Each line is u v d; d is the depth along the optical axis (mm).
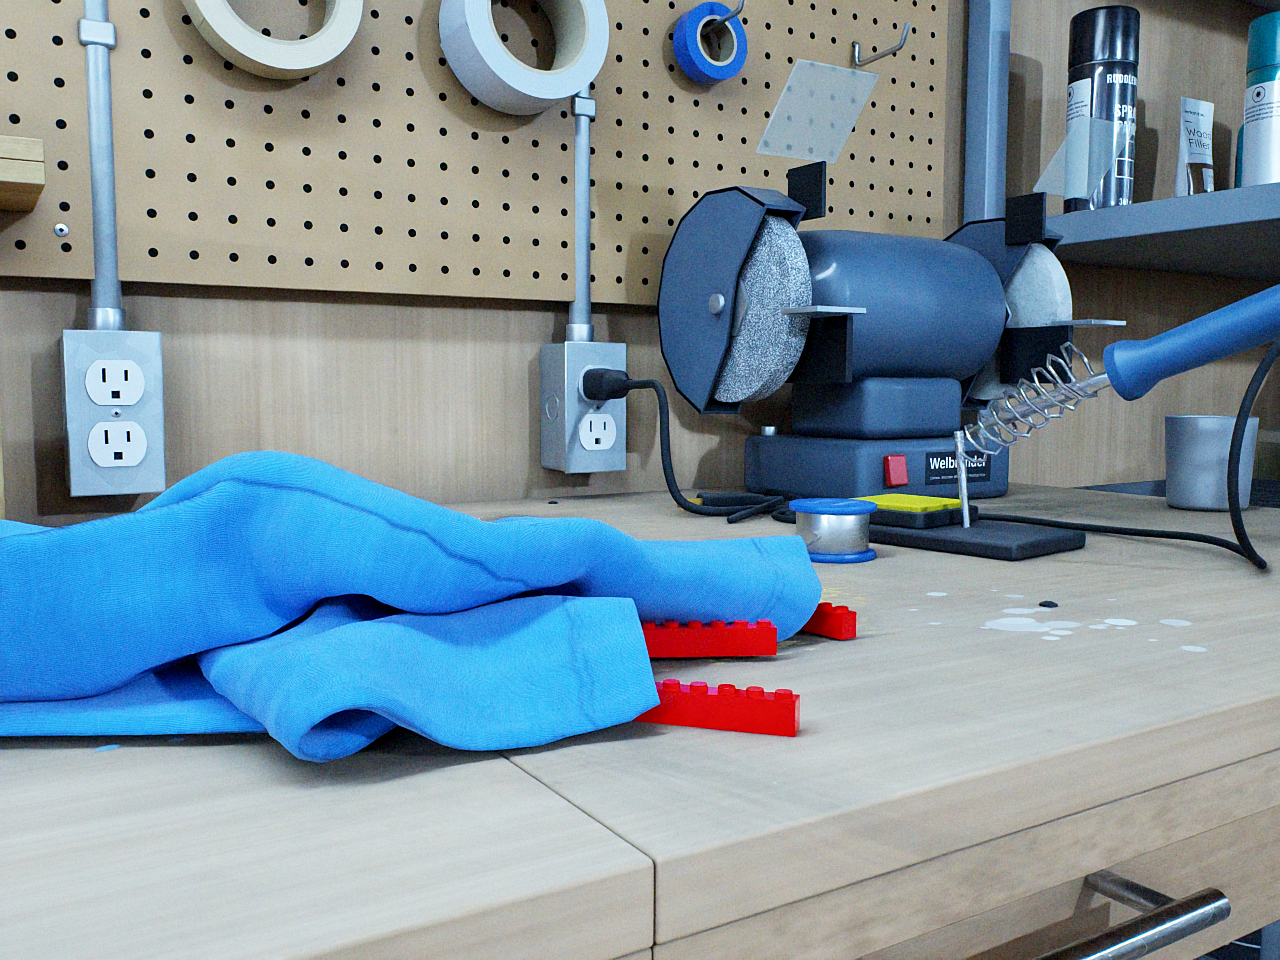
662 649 375
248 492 325
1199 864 471
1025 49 1185
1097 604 478
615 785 262
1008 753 286
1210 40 1358
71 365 685
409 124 809
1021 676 360
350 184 789
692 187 943
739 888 234
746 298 821
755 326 818
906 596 495
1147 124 1305
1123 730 305
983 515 769
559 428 882
